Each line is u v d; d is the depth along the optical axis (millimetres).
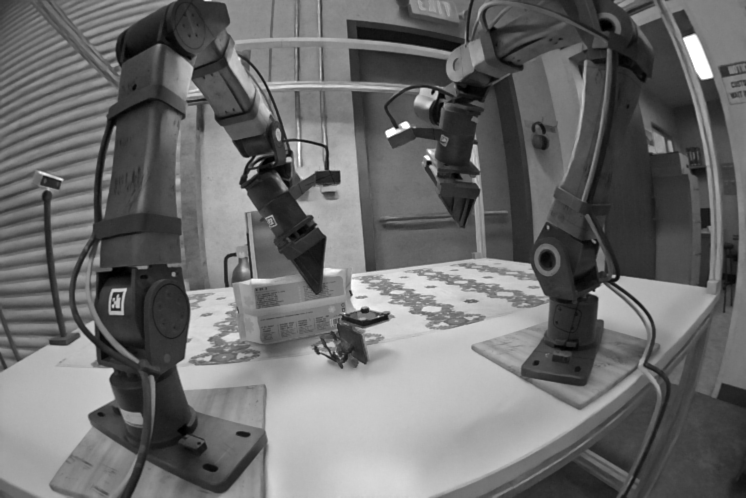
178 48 201
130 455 160
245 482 160
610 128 211
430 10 1446
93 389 262
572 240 289
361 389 313
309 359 401
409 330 489
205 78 305
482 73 399
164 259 206
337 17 1347
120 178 193
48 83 829
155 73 185
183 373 346
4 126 734
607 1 164
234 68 313
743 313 659
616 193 1737
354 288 872
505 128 1802
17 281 862
